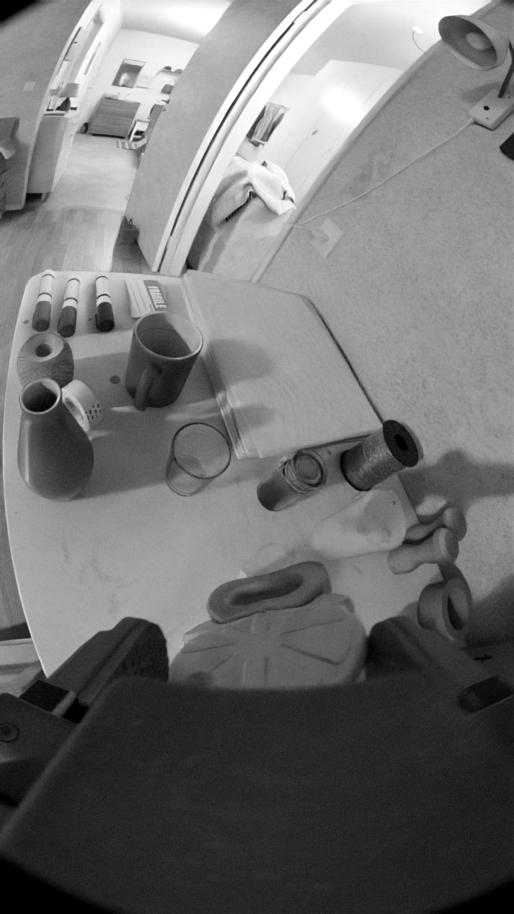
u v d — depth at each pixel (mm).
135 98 2675
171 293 483
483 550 433
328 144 1978
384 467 420
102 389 331
